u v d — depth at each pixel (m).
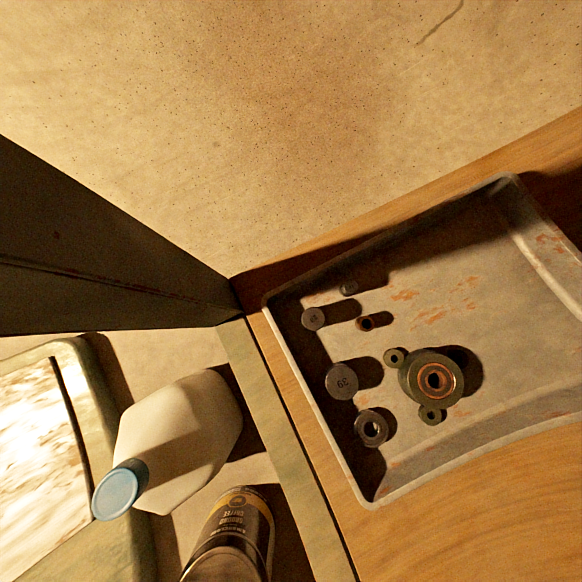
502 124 0.661
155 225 0.651
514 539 0.371
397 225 0.377
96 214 0.141
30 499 0.543
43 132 0.679
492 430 0.358
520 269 0.403
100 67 0.695
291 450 0.401
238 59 0.694
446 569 0.368
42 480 0.545
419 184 0.650
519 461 0.379
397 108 0.672
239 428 0.548
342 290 0.377
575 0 0.681
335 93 0.680
